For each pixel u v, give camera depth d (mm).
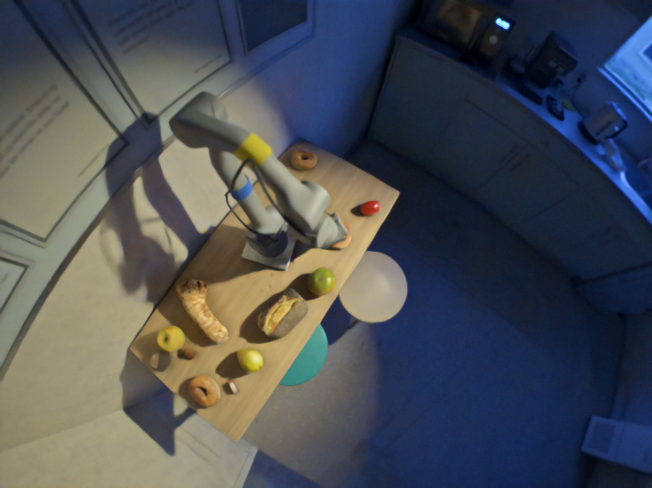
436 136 1434
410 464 1142
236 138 300
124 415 713
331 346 1359
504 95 923
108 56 217
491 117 1092
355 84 1058
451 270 1552
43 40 138
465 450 1170
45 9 119
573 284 1535
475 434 1205
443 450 1172
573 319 1485
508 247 1645
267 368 638
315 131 1019
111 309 497
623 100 785
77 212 304
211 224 742
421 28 990
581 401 1262
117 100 270
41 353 329
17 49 119
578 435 1169
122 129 303
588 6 588
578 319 1487
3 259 209
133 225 452
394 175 1763
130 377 707
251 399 606
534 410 1251
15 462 257
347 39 728
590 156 837
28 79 148
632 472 757
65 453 392
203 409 584
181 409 1038
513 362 1365
